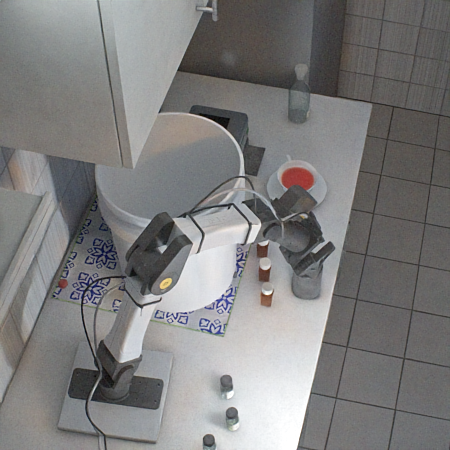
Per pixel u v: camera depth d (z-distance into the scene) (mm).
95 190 2178
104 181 1816
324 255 1804
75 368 1837
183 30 1555
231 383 1772
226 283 1965
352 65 3512
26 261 1299
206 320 1939
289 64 2395
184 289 1873
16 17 1208
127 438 1753
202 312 1952
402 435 2708
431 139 3511
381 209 3284
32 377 1849
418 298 3034
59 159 1904
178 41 1536
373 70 3504
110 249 2063
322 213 2127
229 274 1955
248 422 1784
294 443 1753
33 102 1347
